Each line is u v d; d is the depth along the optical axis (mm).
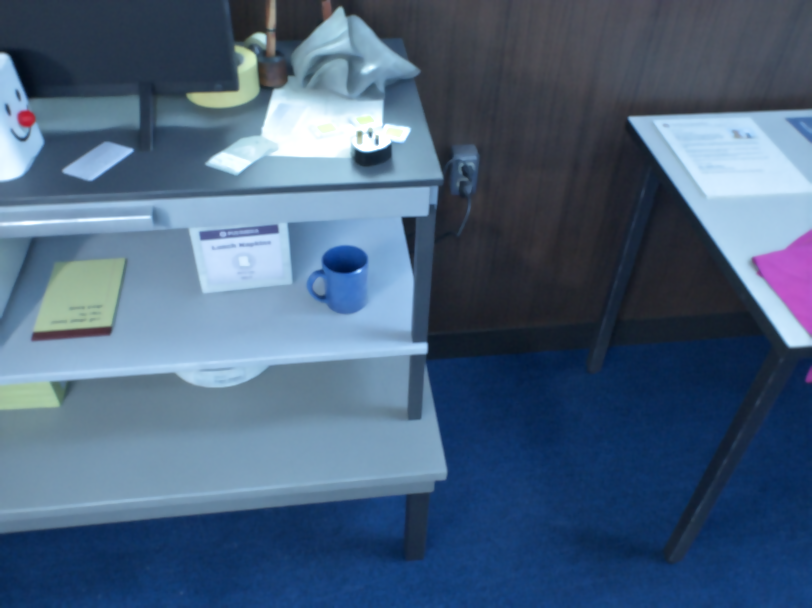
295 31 1362
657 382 1990
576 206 1730
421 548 1553
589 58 1476
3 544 1586
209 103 1135
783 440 1859
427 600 1525
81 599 1503
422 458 1337
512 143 1589
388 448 1350
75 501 1250
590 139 1607
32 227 950
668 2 1417
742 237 1245
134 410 1396
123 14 993
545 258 1830
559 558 1603
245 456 1328
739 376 2016
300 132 1091
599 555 1611
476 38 1416
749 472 1784
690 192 1341
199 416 1391
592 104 1548
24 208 959
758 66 1538
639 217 1640
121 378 1454
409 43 1406
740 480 1766
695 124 1518
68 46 1013
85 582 1530
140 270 1370
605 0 1398
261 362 1221
